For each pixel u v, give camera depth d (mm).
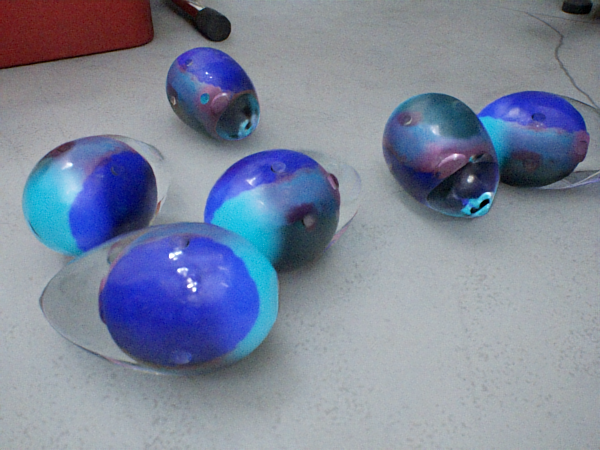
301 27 605
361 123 389
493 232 277
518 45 547
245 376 202
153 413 188
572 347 212
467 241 271
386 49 536
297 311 230
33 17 481
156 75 476
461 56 517
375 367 205
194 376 202
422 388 197
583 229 279
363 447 177
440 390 196
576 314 228
